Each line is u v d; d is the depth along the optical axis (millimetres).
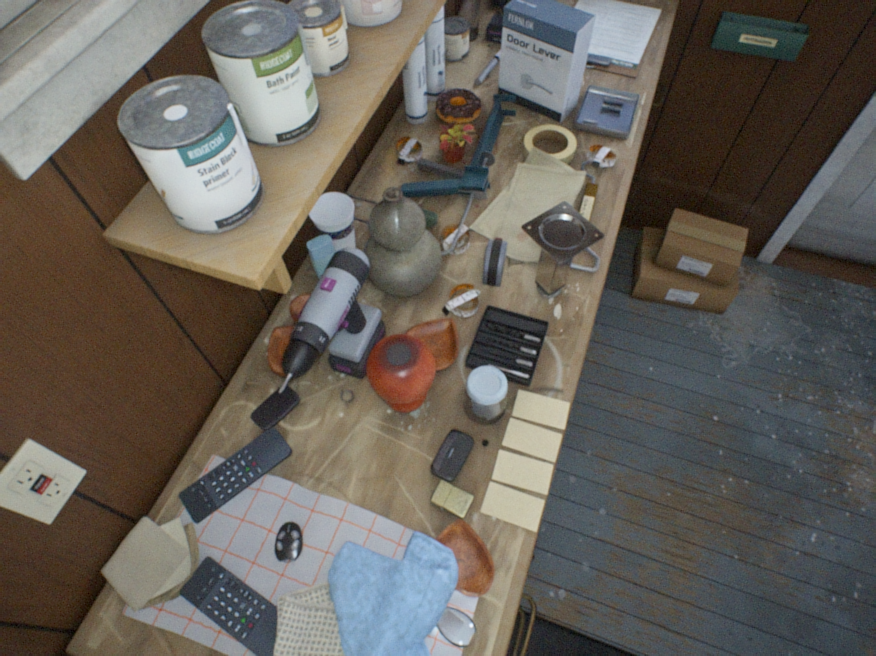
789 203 1944
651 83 1344
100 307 668
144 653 753
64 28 509
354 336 919
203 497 836
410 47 816
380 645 686
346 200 1025
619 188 1169
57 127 539
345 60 777
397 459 882
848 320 2030
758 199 1974
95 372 689
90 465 726
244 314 974
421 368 780
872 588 1576
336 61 764
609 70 1370
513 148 1241
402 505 844
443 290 1047
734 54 1616
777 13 1496
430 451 887
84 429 699
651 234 2092
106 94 580
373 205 1165
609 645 1500
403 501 847
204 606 759
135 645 758
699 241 1922
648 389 1912
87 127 583
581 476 1765
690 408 1872
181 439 902
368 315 940
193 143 534
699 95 1748
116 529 812
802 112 1681
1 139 493
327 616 752
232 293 921
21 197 538
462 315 1011
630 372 1948
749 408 1866
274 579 793
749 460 1775
